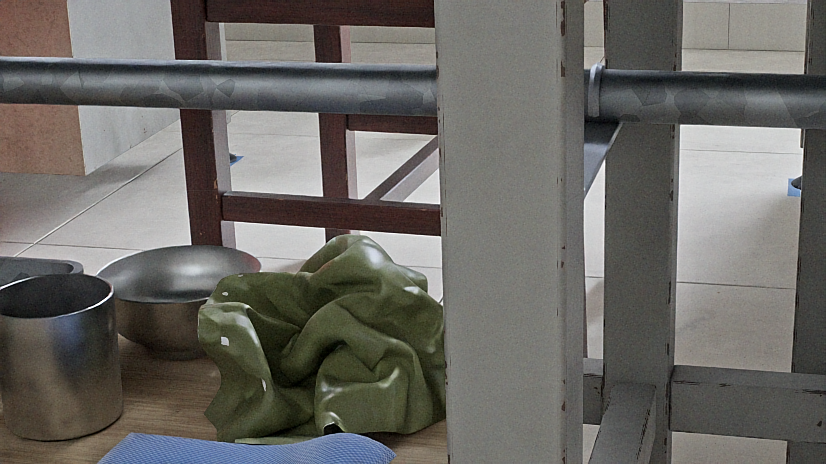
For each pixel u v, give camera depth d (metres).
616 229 0.963
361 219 1.418
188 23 1.403
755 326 1.595
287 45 3.225
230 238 1.489
